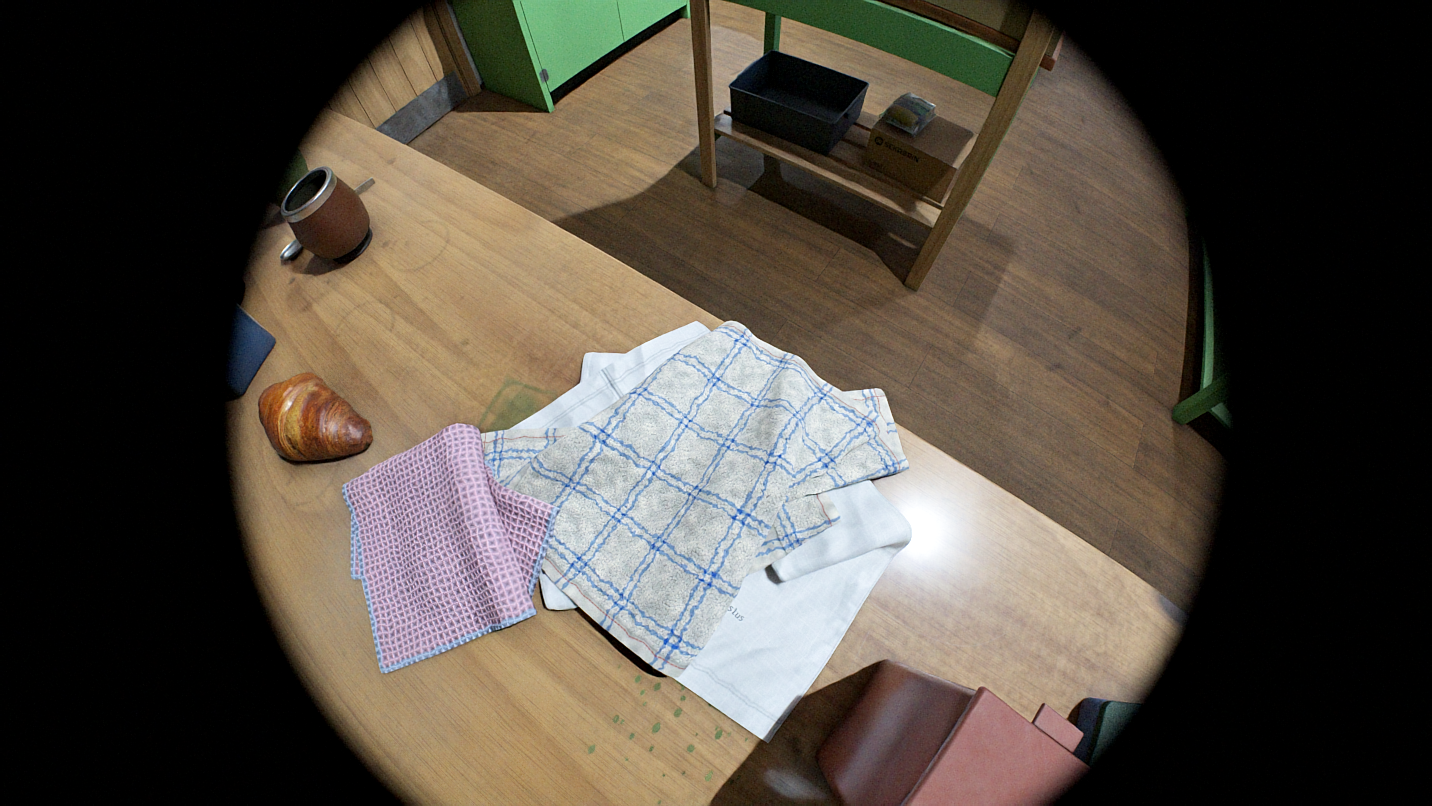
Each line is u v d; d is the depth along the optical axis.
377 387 0.387
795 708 0.288
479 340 0.404
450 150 1.866
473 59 1.920
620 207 1.682
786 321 1.471
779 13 1.021
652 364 0.379
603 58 2.067
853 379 1.386
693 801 0.266
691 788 0.269
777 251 1.587
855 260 1.569
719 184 1.724
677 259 1.578
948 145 1.279
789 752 0.278
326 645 0.299
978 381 1.379
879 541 0.305
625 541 0.323
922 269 1.423
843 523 0.318
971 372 1.392
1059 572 0.318
